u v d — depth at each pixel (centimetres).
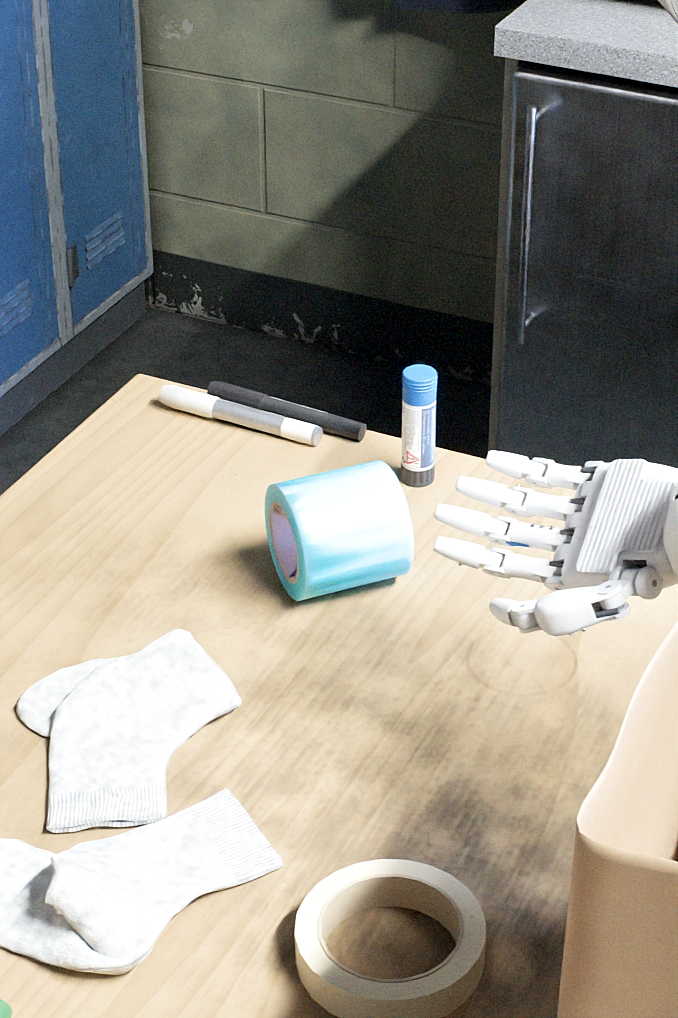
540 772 111.5
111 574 127.9
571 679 119.2
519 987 96.6
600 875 68.5
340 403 321.7
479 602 126.2
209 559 129.7
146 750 110.8
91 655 120.1
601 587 97.7
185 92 323.6
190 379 327.7
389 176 315.2
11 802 107.8
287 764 111.6
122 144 322.0
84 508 134.8
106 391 323.5
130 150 325.1
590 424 251.2
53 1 290.8
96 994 95.3
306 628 123.2
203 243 338.3
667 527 94.9
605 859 68.0
